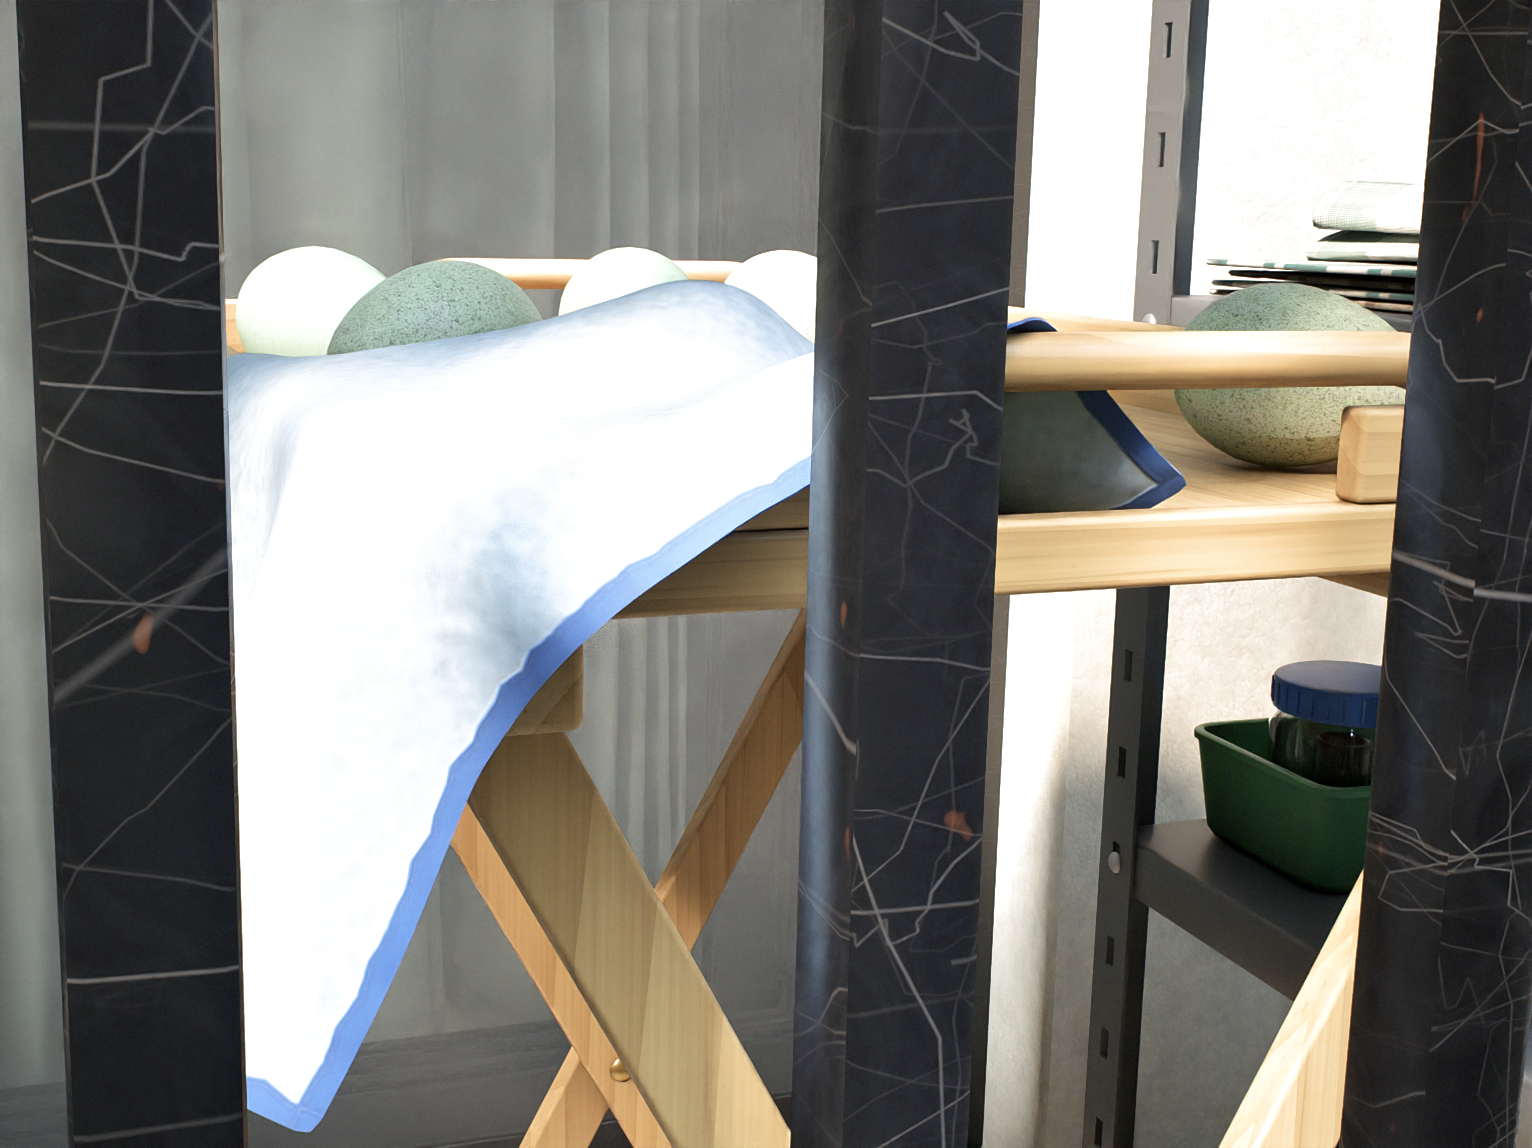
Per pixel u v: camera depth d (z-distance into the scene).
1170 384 0.447
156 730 0.212
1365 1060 0.301
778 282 0.831
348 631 0.375
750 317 0.477
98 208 0.200
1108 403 0.456
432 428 0.382
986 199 0.236
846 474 0.242
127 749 0.211
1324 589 1.318
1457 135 0.273
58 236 0.199
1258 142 1.234
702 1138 0.490
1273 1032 1.375
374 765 0.378
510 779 0.452
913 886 0.250
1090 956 1.307
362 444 0.376
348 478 0.374
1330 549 0.473
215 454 0.209
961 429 0.240
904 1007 0.253
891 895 0.249
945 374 0.238
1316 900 0.876
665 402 0.423
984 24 0.231
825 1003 0.256
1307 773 0.987
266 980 0.364
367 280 0.738
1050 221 1.262
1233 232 1.240
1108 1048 0.976
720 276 0.894
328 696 0.372
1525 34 0.260
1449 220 0.275
